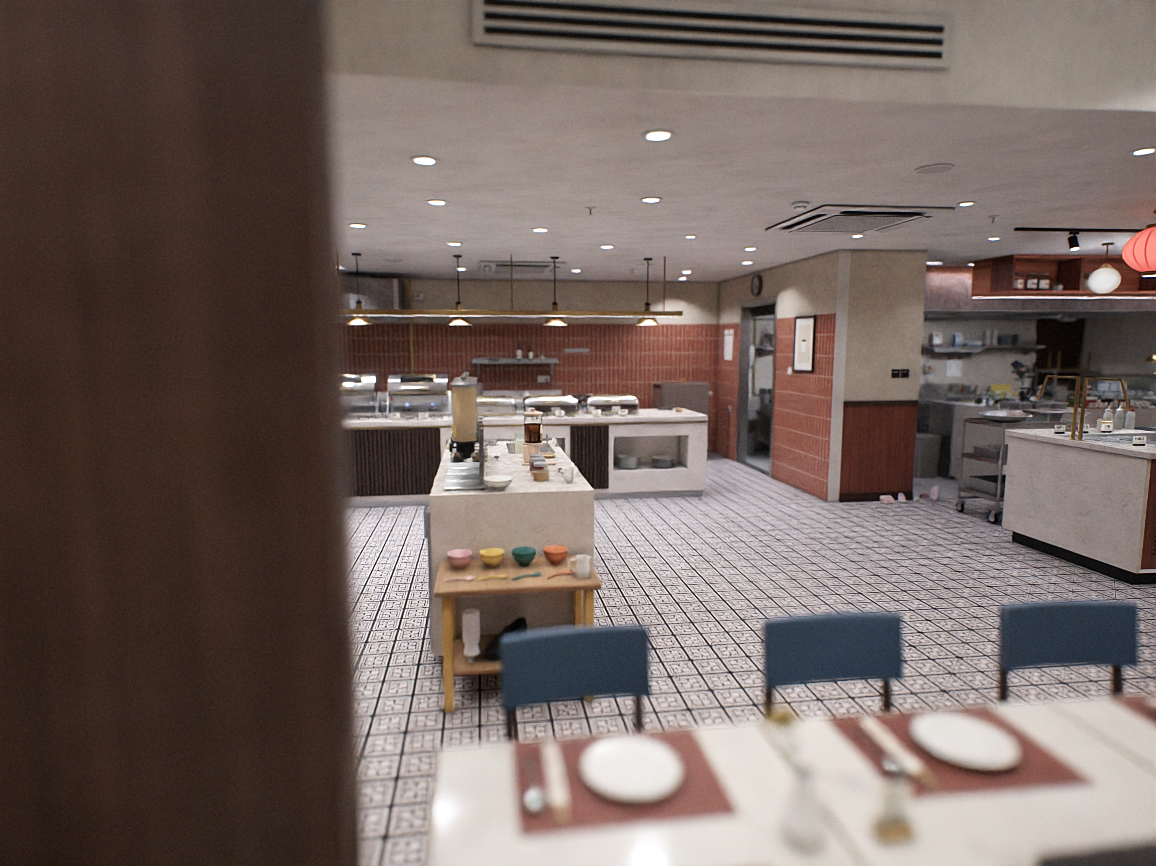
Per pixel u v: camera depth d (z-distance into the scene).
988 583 4.579
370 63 2.349
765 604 4.203
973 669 3.372
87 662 0.904
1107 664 2.031
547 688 1.812
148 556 0.898
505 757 1.400
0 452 0.859
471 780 1.327
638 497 7.141
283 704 0.946
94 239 0.844
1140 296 7.756
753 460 9.448
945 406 8.148
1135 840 1.177
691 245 6.320
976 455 6.340
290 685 0.944
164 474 0.888
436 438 6.739
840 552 5.255
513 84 2.427
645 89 2.486
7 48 0.808
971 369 10.608
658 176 3.742
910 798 1.272
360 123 2.851
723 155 3.337
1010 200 4.443
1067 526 4.989
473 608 3.355
